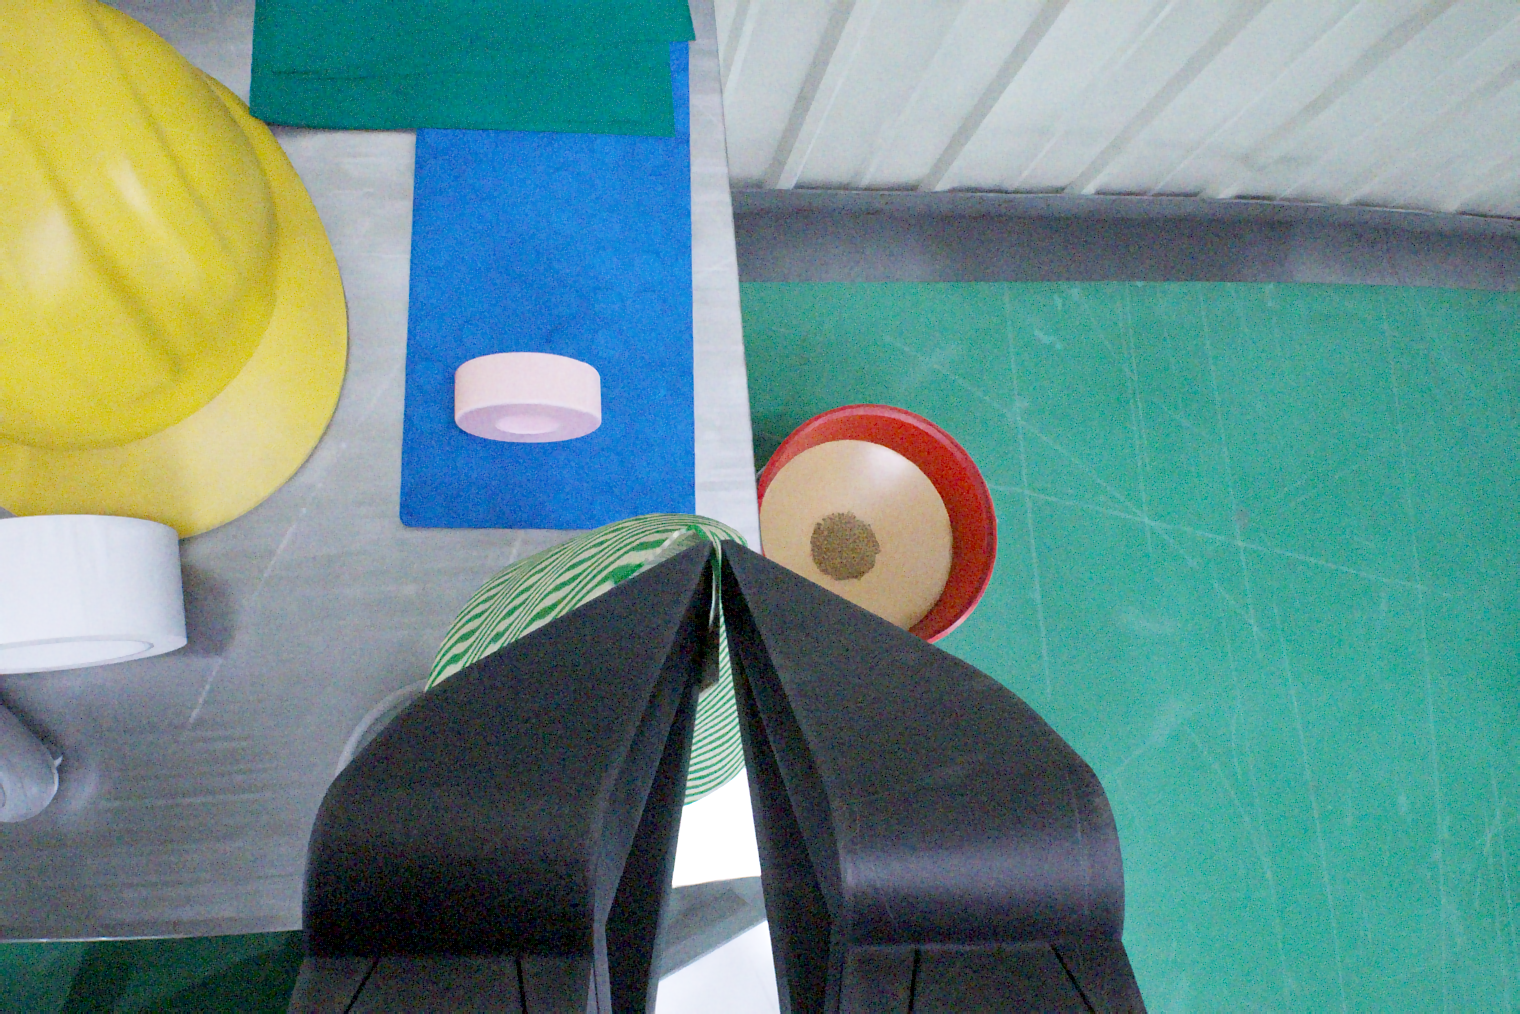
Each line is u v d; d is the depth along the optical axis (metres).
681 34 0.617
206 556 0.510
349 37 0.576
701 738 0.327
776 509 1.225
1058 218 1.571
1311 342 1.618
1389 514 1.582
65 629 0.399
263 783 0.494
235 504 0.510
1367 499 1.579
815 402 1.434
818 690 0.090
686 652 0.117
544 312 0.566
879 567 1.277
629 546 0.194
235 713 0.498
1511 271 1.745
